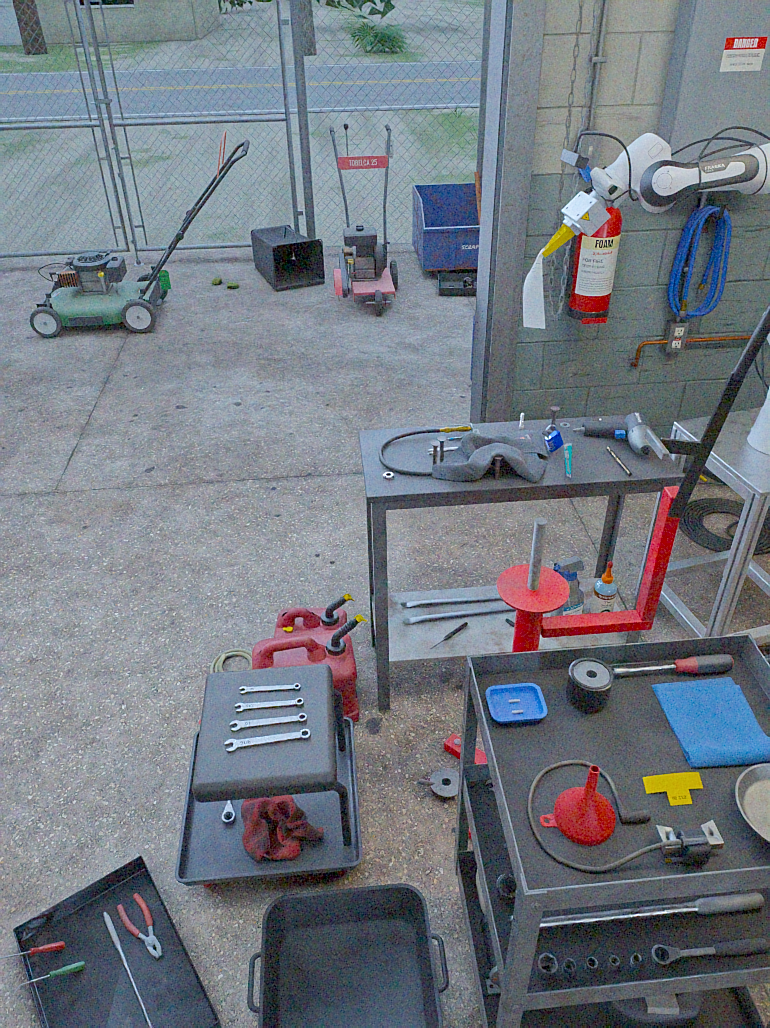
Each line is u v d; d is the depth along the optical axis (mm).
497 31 2430
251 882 1852
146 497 3211
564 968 1257
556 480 1858
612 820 1134
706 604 2626
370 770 2104
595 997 1225
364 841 1934
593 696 1289
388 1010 1617
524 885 1024
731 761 1222
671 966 1276
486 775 1567
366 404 3862
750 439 2140
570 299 2757
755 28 2305
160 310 4973
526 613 1671
